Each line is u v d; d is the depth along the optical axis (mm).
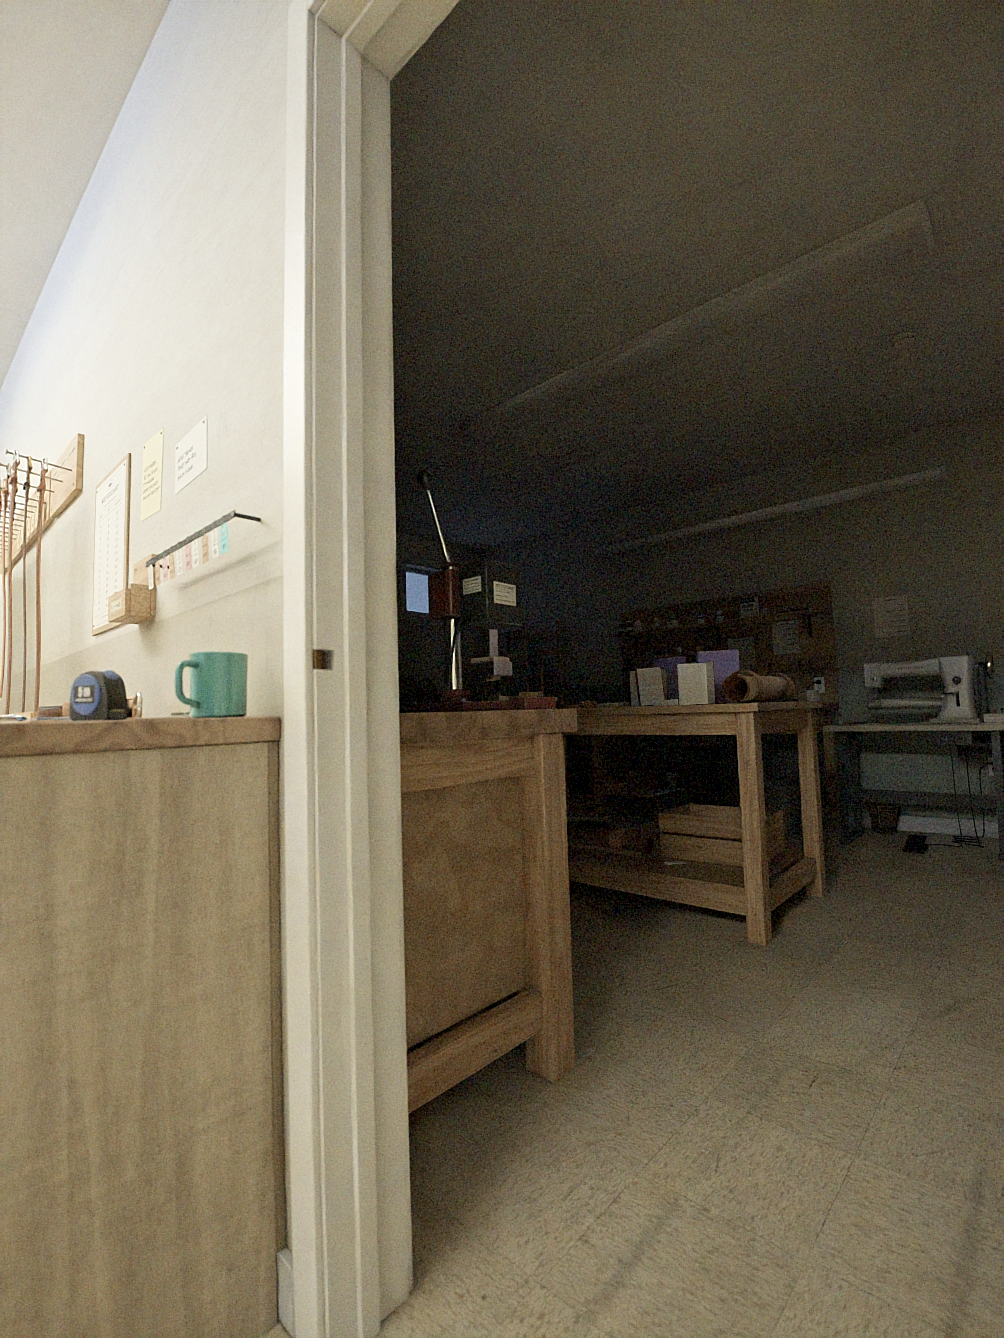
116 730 773
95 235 1906
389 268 1039
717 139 1944
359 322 963
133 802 788
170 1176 782
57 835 724
